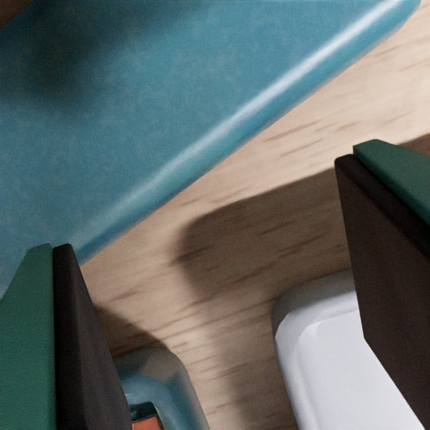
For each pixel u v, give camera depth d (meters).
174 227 0.185
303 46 0.147
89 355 0.073
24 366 0.064
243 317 0.186
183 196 0.183
